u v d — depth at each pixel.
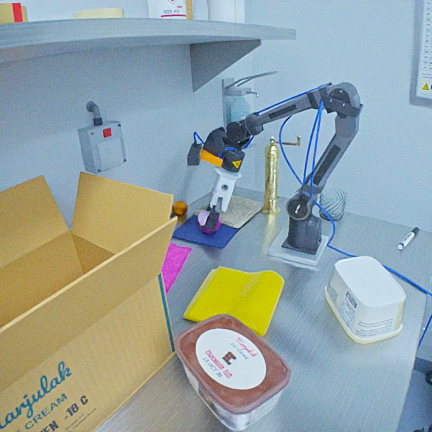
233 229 0.994
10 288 0.551
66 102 0.711
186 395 0.510
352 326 0.591
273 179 1.027
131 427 0.456
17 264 0.557
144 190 0.532
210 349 0.501
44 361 0.353
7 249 0.544
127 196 0.554
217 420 0.466
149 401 0.500
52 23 0.347
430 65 0.925
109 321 0.434
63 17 0.643
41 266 0.601
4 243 0.542
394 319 0.569
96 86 0.766
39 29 0.337
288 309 0.684
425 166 1.067
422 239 0.879
